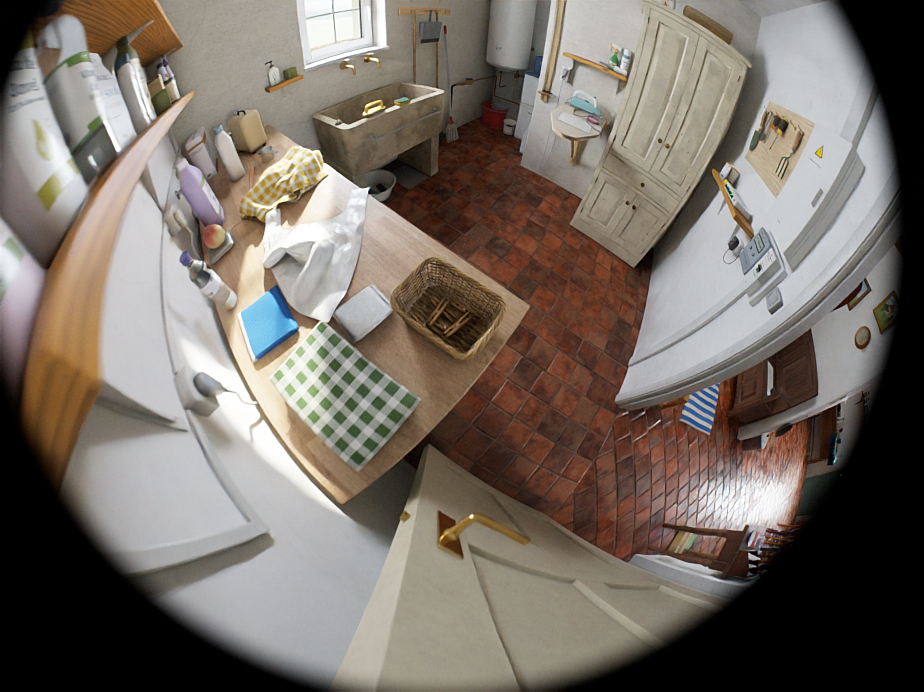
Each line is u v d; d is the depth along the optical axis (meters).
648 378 0.863
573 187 2.192
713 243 0.789
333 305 0.503
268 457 0.238
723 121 0.569
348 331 0.467
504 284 1.599
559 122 1.288
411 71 1.922
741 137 0.544
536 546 0.185
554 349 1.301
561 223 1.967
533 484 0.768
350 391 0.360
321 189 0.776
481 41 2.300
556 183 2.310
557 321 1.425
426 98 1.564
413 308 0.521
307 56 1.243
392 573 0.056
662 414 0.865
